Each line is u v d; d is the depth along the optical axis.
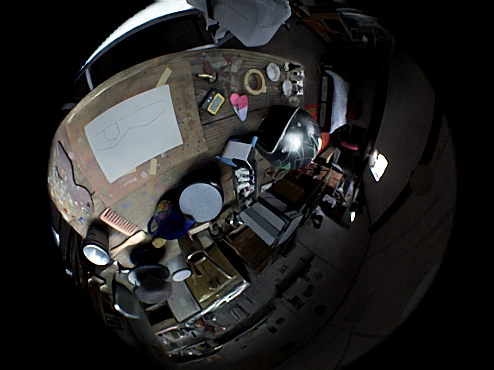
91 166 0.133
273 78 0.403
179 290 1.228
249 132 0.486
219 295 1.235
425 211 0.470
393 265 0.683
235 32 0.082
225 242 2.018
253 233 1.961
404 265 0.476
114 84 0.099
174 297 1.123
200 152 0.375
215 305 1.104
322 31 0.858
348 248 1.919
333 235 2.225
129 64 0.286
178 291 1.212
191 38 0.453
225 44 0.651
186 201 0.311
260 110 0.464
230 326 1.143
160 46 0.355
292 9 0.442
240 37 0.088
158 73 0.168
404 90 0.680
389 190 1.657
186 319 0.875
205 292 1.257
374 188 2.312
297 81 0.483
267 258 1.606
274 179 0.805
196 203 0.324
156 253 0.396
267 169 0.682
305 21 0.685
